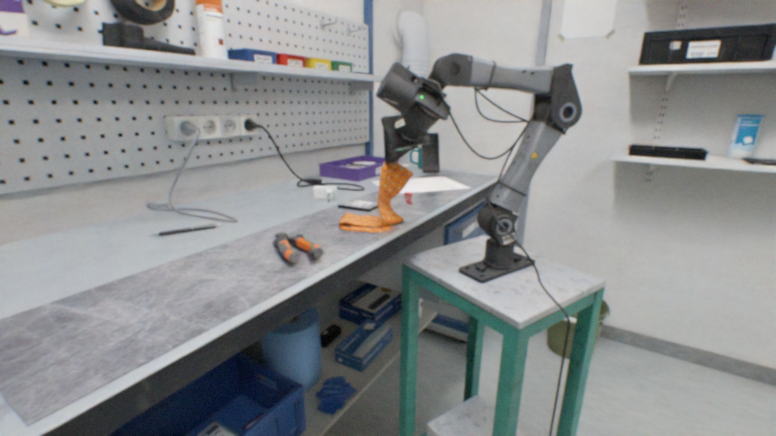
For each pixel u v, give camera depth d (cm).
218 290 59.6
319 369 137.5
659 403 158.3
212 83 110.6
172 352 45.2
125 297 57.2
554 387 166.6
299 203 110.5
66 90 82.7
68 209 89.3
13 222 81.5
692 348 181.6
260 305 55.7
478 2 194.2
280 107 133.2
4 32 64.6
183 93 104.1
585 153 185.9
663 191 173.2
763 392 165.0
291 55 117.9
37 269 66.6
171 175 108.4
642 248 183.2
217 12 99.3
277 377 115.7
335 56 152.7
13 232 81.7
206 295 58.0
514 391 72.7
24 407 36.8
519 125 198.6
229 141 118.4
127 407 40.1
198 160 110.8
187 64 90.4
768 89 147.6
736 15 147.1
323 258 72.0
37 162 80.6
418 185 134.7
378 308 168.9
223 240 81.1
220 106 113.9
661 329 187.5
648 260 183.1
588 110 180.7
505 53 193.5
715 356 177.5
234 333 50.5
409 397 105.1
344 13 158.1
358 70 166.4
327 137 156.4
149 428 103.7
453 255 96.5
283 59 116.1
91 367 42.3
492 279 83.2
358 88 162.0
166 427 108.0
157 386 42.6
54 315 52.3
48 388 39.2
